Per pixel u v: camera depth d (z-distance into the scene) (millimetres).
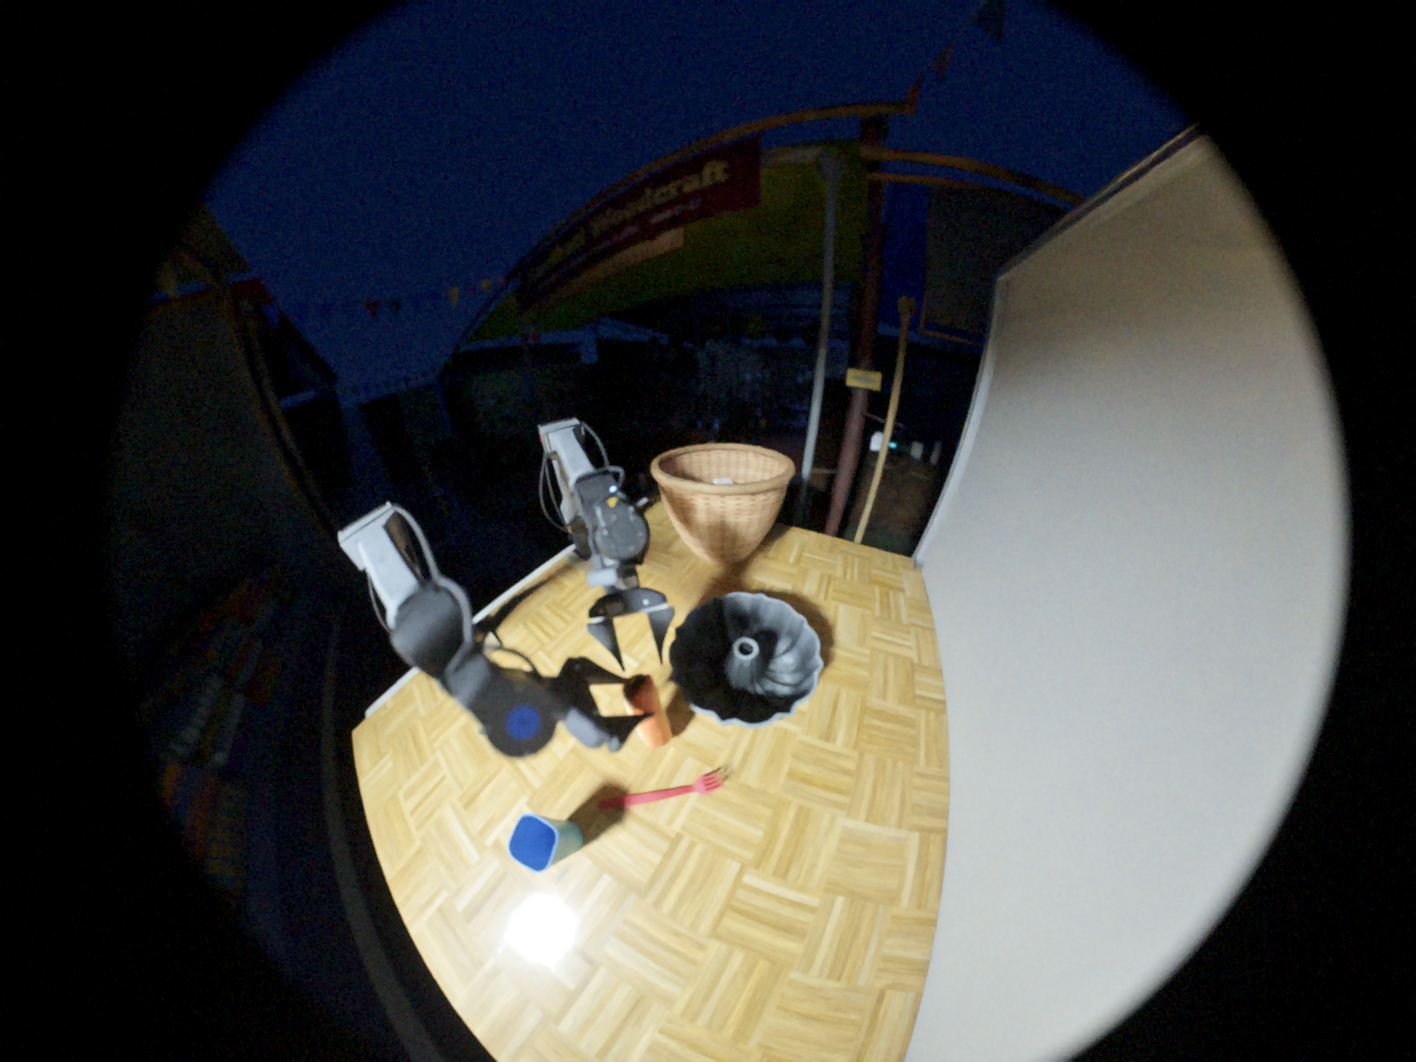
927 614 533
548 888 113
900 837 174
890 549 2185
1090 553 130
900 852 156
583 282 1217
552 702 138
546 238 1001
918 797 216
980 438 427
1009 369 291
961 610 406
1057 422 186
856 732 331
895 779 250
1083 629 120
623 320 5741
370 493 1965
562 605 564
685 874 165
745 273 2327
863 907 106
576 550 736
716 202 645
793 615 449
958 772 214
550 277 1167
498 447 3836
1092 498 132
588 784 255
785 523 2060
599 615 308
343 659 416
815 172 599
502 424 4026
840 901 120
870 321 842
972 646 330
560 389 5005
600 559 270
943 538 575
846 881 141
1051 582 188
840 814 224
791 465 598
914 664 424
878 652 462
